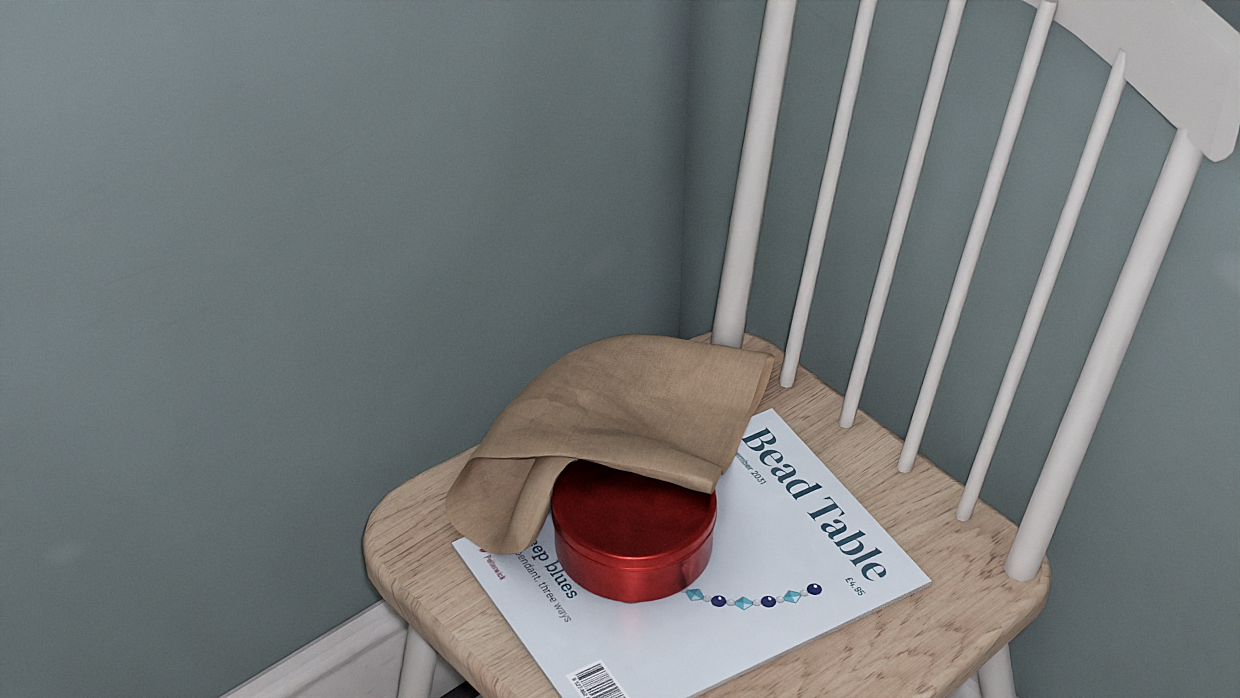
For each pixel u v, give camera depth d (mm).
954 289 1515
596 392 1637
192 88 1431
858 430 1644
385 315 1693
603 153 1770
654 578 1488
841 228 1719
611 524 1493
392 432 1779
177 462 1620
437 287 1718
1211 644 1588
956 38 1459
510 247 1754
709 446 1618
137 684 1730
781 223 1781
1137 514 1588
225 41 1428
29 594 1587
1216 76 1252
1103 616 1676
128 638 1691
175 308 1531
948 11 1445
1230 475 1489
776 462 1610
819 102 1667
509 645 1481
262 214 1540
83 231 1433
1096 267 1502
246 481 1686
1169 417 1512
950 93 1541
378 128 1573
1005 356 1627
